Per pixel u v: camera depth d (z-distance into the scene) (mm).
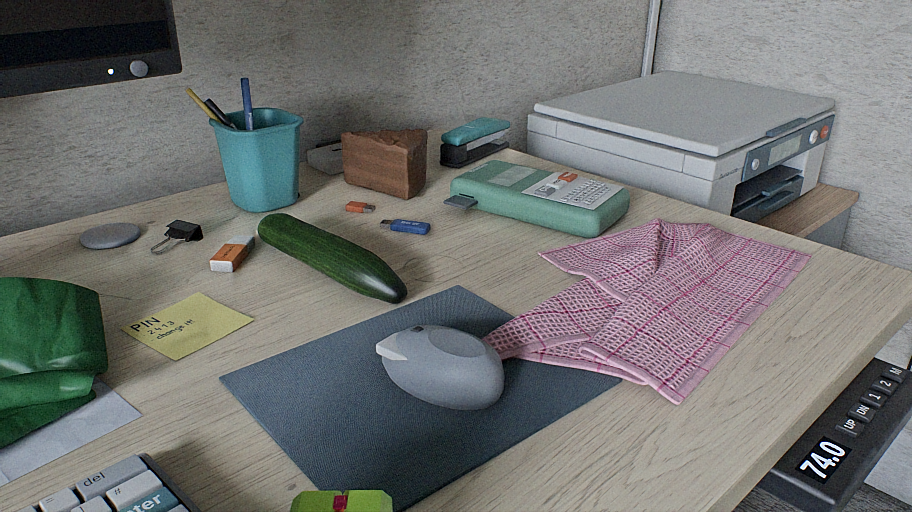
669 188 1045
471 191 817
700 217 820
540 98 1328
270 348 567
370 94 1052
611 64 1450
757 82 1408
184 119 869
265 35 907
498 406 500
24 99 743
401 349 514
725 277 681
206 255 715
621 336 562
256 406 497
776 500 1432
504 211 801
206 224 784
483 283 670
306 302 633
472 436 471
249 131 756
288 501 422
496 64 1217
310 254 663
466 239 758
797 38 1331
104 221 788
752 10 1374
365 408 496
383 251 729
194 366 544
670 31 1507
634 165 1077
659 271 654
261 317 609
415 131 880
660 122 1086
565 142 1159
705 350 568
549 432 480
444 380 489
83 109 786
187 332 586
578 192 785
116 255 713
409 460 450
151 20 531
